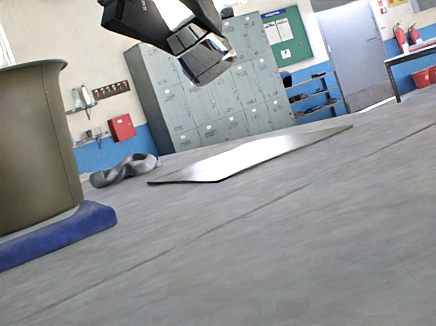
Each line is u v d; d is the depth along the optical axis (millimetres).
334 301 248
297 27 8976
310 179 537
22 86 957
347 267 283
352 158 568
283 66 8734
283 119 8132
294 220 408
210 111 7602
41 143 976
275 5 8841
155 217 626
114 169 1216
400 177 425
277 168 671
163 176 985
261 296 284
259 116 7950
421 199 351
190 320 285
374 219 345
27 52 7039
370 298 238
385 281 250
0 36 7010
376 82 9667
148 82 7316
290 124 8180
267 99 8038
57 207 990
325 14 9288
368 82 9583
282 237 376
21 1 7060
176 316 298
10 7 6992
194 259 398
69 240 630
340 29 9406
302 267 305
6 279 565
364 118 856
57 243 625
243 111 7838
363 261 283
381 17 9864
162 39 608
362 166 513
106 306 358
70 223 635
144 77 7359
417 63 10170
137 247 503
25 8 7075
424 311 211
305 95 8735
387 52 9852
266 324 249
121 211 768
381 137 632
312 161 634
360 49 9569
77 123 7248
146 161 1196
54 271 523
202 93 7571
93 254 540
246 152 916
